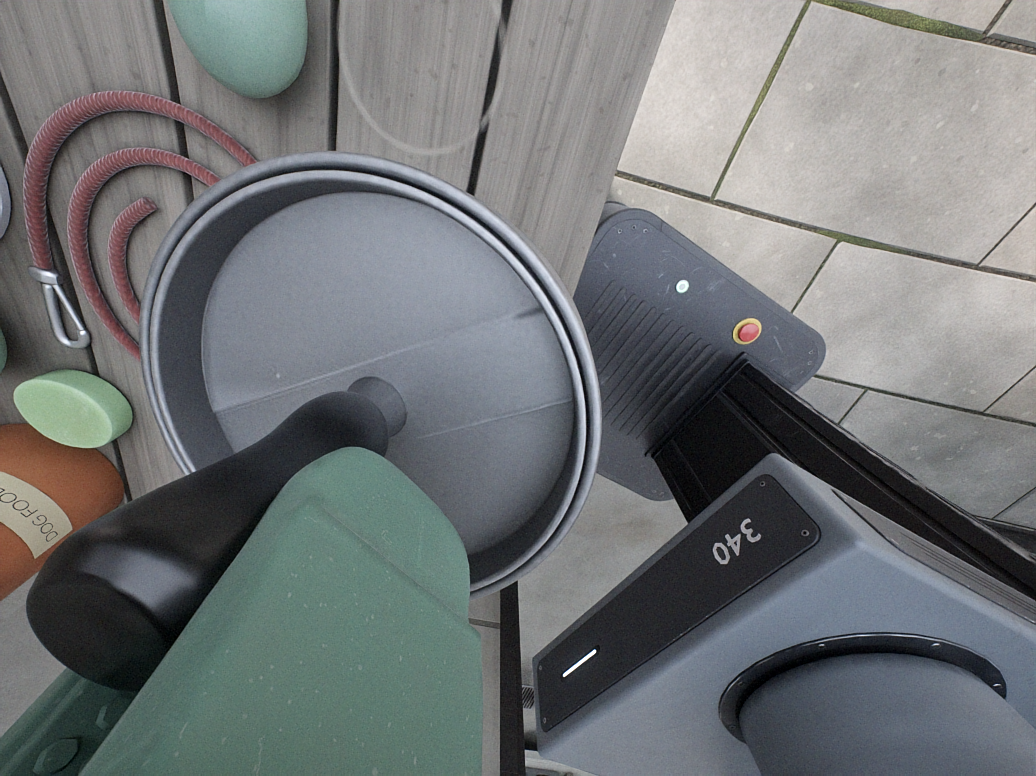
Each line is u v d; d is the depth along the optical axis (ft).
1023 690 0.856
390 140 0.869
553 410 0.342
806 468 1.801
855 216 2.795
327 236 0.324
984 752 0.675
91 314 1.076
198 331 0.372
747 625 0.799
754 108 2.518
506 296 0.316
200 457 0.389
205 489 0.183
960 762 0.668
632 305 2.286
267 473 0.209
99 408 1.121
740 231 2.849
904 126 2.562
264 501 0.195
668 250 2.139
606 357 2.443
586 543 4.389
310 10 0.775
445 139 0.865
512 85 0.818
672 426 2.653
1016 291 3.032
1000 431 3.595
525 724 6.404
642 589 1.039
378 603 0.171
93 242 0.988
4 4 0.798
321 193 0.310
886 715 0.724
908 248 2.891
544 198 0.916
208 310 0.367
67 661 0.165
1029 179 2.702
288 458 0.227
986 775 0.653
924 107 2.521
